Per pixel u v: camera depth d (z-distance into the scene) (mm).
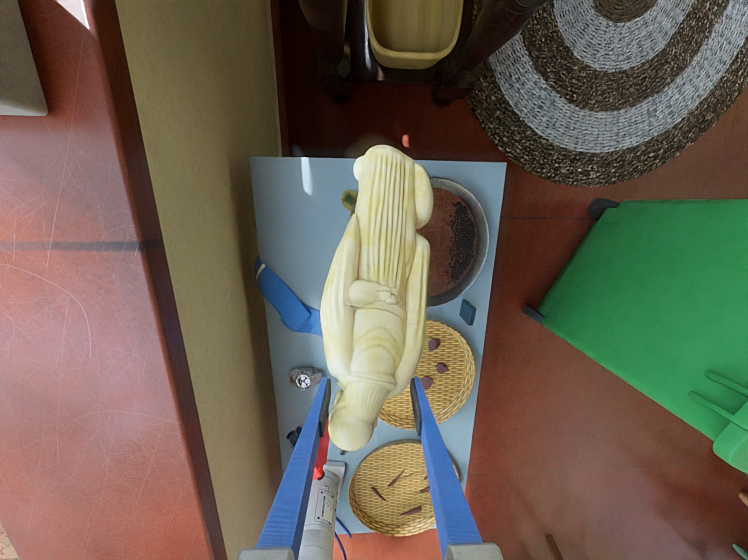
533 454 1465
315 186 551
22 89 251
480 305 645
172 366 365
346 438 151
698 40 972
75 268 318
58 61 265
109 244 313
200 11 462
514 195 1089
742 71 1008
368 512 796
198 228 452
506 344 1271
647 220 828
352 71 772
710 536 1747
